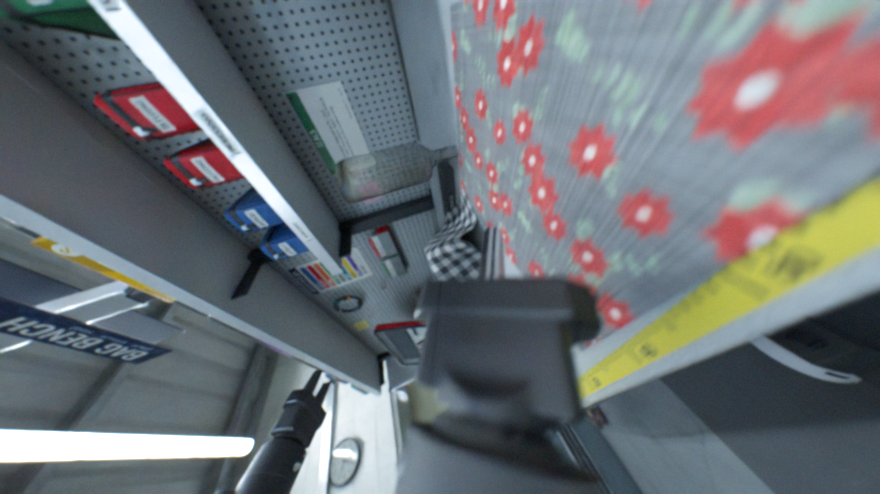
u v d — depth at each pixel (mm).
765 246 78
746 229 79
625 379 167
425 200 809
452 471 67
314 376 494
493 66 190
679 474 1156
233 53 444
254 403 2327
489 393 89
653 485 1379
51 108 376
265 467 343
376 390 1323
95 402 1251
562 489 63
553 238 190
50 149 359
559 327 99
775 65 63
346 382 1151
